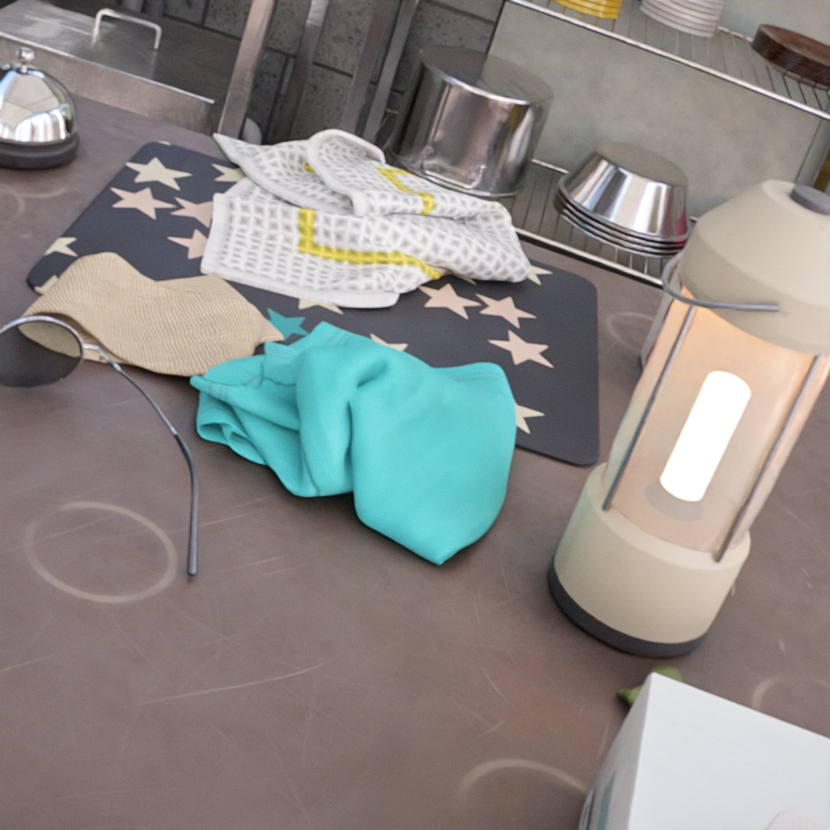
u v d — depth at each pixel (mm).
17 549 522
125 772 445
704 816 417
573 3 2369
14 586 504
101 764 445
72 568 523
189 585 536
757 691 586
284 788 461
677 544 556
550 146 2904
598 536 570
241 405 617
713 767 438
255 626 528
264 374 641
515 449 699
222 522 577
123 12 2622
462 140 2536
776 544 697
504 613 581
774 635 626
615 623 574
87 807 428
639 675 572
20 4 2499
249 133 2549
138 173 844
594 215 2574
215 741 470
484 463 633
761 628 628
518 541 630
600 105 2843
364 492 599
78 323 661
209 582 541
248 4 2866
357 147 930
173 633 510
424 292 818
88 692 471
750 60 2743
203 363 658
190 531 541
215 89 2388
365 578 574
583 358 807
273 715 490
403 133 2605
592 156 2620
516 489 667
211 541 564
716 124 2818
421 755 495
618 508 566
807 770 450
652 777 426
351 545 590
